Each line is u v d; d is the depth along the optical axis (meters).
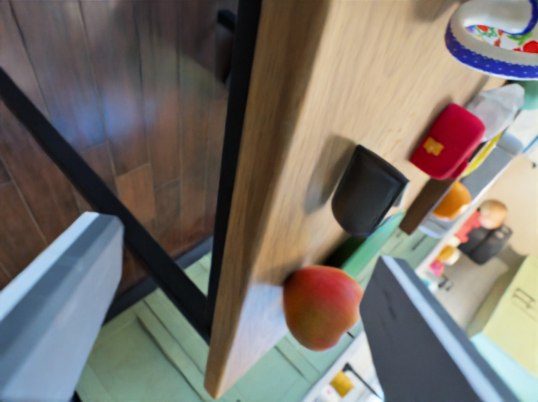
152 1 0.907
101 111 1.006
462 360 0.067
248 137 0.165
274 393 1.541
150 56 1.004
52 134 0.666
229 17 1.052
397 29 0.151
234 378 0.494
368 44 0.141
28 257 1.162
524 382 2.163
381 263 0.102
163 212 1.541
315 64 0.125
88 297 0.075
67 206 1.140
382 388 0.091
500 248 2.576
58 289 0.064
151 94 1.092
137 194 1.344
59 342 0.063
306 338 0.285
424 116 0.290
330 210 0.270
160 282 0.539
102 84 0.955
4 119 0.836
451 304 2.674
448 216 0.667
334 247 0.387
